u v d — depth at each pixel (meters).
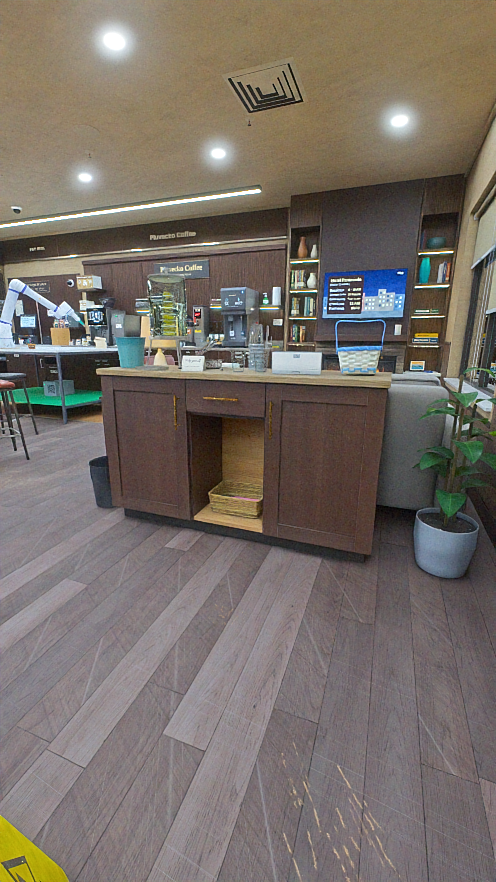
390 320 4.582
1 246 6.755
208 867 0.728
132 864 0.732
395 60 2.410
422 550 1.648
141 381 1.850
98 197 4.765
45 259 6.479
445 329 4.399
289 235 4.760
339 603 1.464
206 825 0.791
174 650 1.237
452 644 1.271
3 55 2.390
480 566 1.713
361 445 1.551
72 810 0.815
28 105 2.900
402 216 4.286
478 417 2.442
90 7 2.041
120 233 5.866
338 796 0.843
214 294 5.561
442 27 2.155
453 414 1.550
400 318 4.469
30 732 0.976
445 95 2.748
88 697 1.073
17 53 2.373
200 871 0.723
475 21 2.113
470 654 1.230
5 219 5.667
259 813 0.812
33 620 1.365
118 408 1.949
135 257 5.840
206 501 2.087
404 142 3.400
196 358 1.810
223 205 5.017
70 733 0.974
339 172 4.013
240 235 5.227
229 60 2.420
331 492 1.646
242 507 1.925
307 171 3.994
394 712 1.036
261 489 2.097
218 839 0.769
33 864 0.576
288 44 2.286
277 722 1.006
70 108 2.934
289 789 0.856
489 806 0.827
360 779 0.876
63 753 0.927
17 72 2.542
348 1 1.994
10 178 4.220
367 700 1.069
